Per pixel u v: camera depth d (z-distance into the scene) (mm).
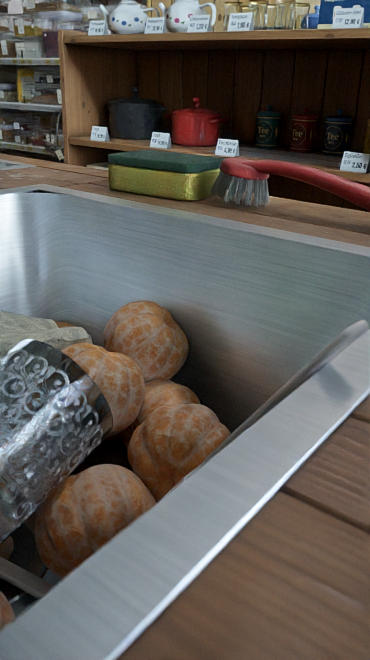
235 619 107
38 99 4543
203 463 268
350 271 348
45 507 303
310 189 1901
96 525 282
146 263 452
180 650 101
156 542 122
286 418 170
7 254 496
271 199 506
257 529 130
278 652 101
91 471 306
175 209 443
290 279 376
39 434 283
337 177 418
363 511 136
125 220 453
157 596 109
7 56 4538
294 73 1812
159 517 129
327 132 1725
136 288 466
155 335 399
